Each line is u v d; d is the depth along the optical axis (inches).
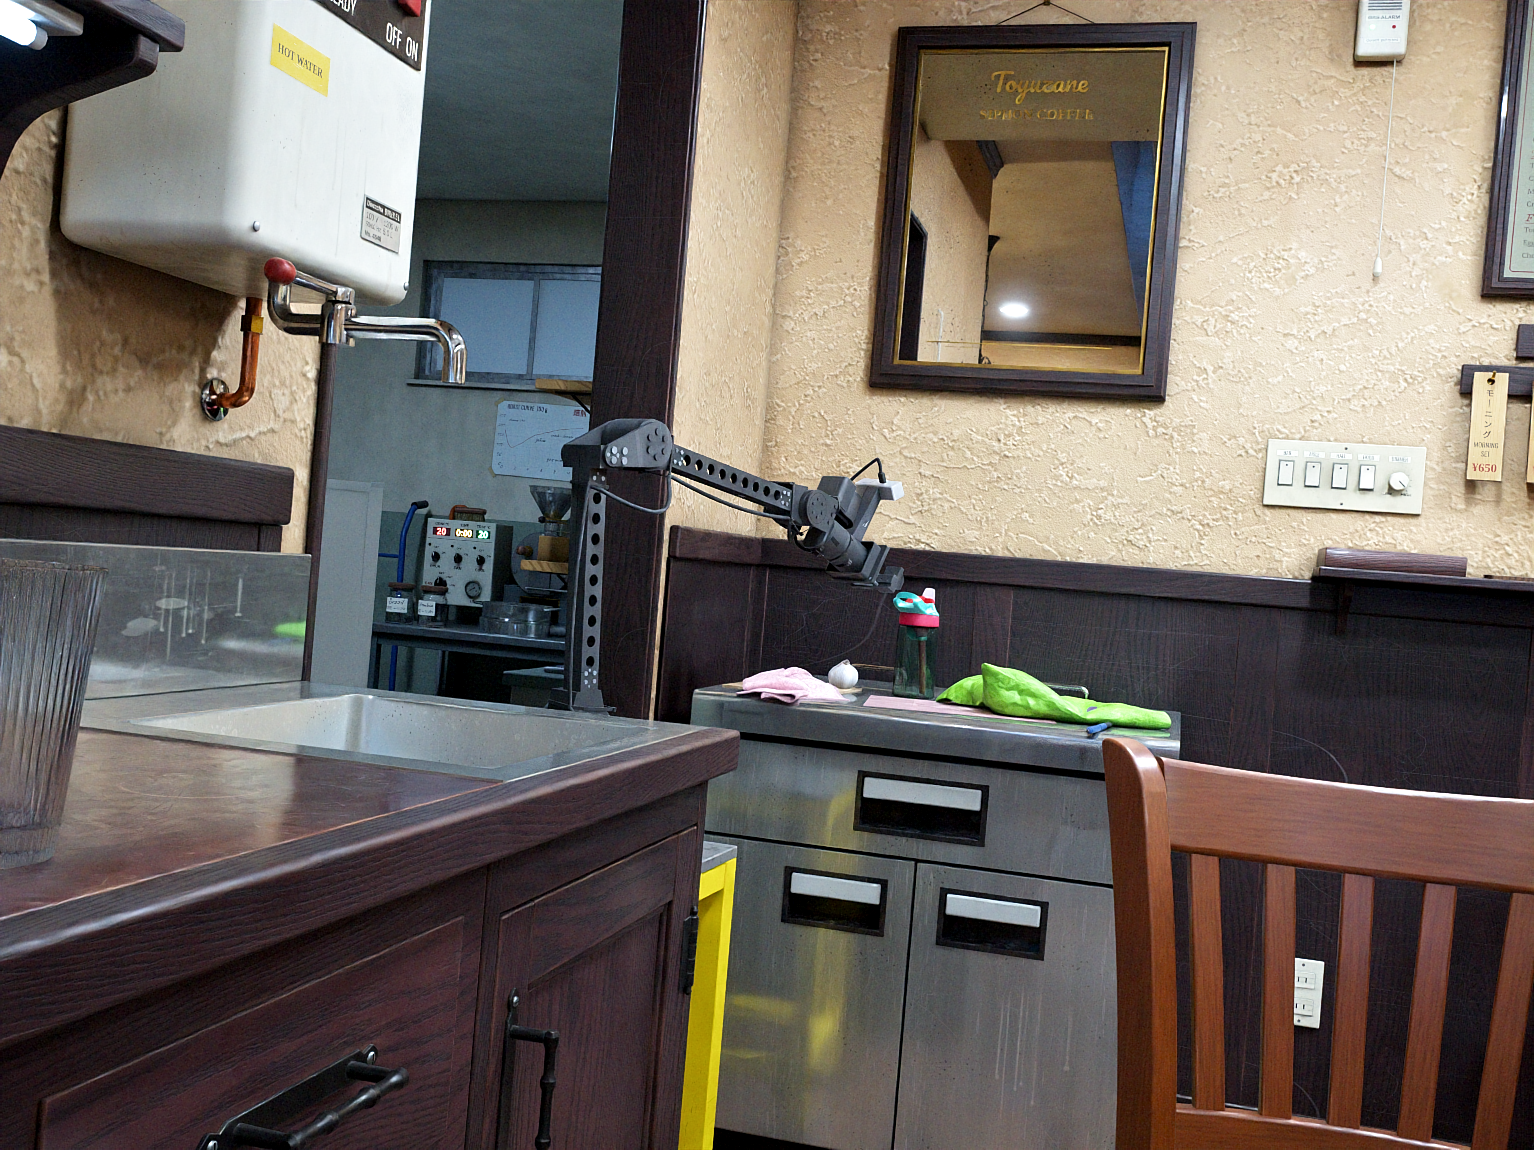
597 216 236.95
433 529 227.69
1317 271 107.42
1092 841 87.76
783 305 117.85
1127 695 110.08
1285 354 107.89
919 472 114.75
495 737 51.74
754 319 113.20
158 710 44.11
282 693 51.25
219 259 44.42
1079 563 110.70
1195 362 109.52
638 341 96.25
